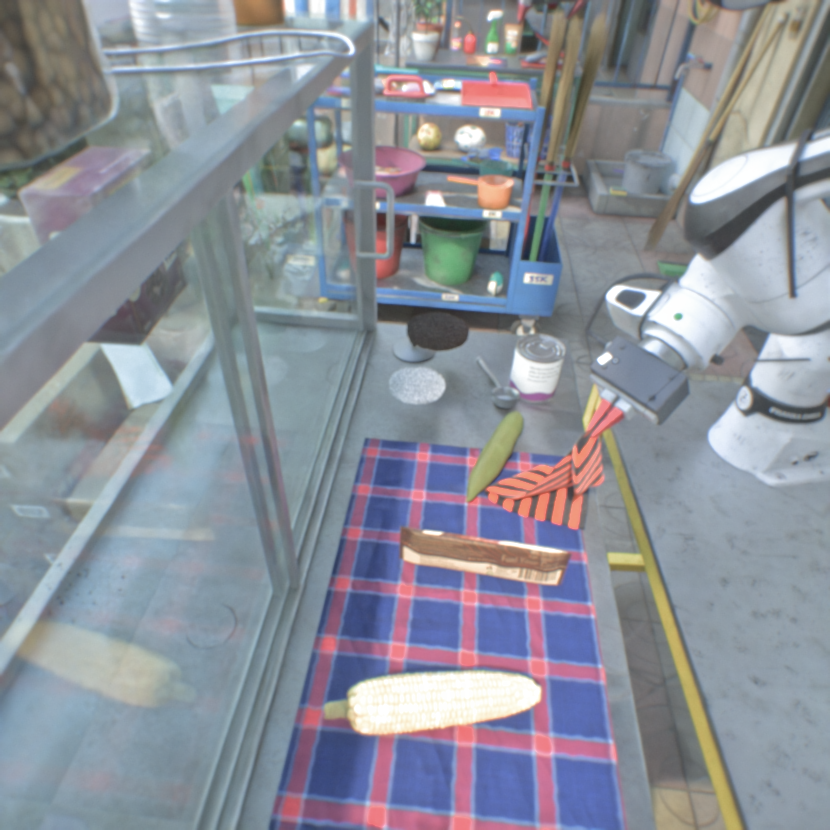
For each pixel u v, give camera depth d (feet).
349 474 2.544
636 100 12.922
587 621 2.046
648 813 1.621
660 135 13.237
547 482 2.292
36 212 1.611
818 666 2.372
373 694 1.686
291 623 1.987
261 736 1.724
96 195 1.601
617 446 3.366
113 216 0.938
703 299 1.934
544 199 7.420
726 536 2.858
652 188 12.224
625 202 11.922
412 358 3.189
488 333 3.441
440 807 1.610
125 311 1.810
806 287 1.651
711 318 1.926
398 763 1.689
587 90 6.568
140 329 1.888
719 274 1.800
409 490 2.483
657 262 10.507
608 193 11.914
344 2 11.844
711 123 9.855
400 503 2.426
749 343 8.593
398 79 6.486
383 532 2.310
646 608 5.212
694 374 7.947
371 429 2.769
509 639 1.990
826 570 2.729
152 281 1.945
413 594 2.103
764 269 1.656
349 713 1.685
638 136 13.295
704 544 2.816
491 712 1.713
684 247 11.058
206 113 7.650
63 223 1.627
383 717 1.665
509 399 2.842
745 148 9.325
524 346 2.896
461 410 2.899
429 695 1.687
